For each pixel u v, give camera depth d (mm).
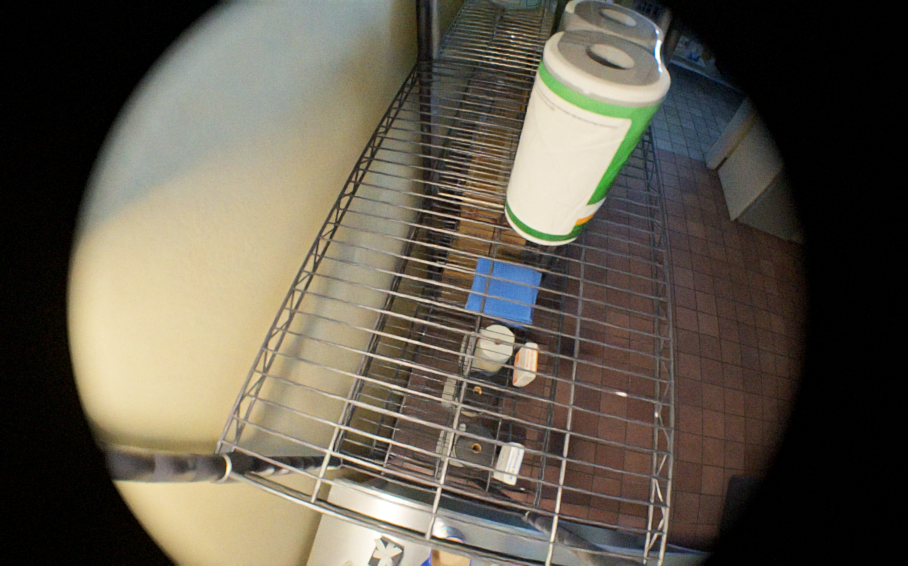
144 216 194
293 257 393
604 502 1457
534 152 301
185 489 278
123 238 182
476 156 1169
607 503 1454
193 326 261
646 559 251
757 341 1813
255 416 385
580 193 310
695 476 1491
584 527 1248
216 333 291
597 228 2165
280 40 266
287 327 375
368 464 289
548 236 375
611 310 1900
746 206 2082
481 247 1349
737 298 1946
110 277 178
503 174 1130
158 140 187
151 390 227
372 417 1042
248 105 257
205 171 235
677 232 2169
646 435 1591
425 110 677
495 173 1132
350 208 518
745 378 1712
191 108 204
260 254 330
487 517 1271
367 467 1148
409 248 890
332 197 452
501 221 415
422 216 939
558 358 759
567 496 1473
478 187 1102
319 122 371
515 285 806
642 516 1422
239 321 321
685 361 1763
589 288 1963
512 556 278
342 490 710
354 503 699
